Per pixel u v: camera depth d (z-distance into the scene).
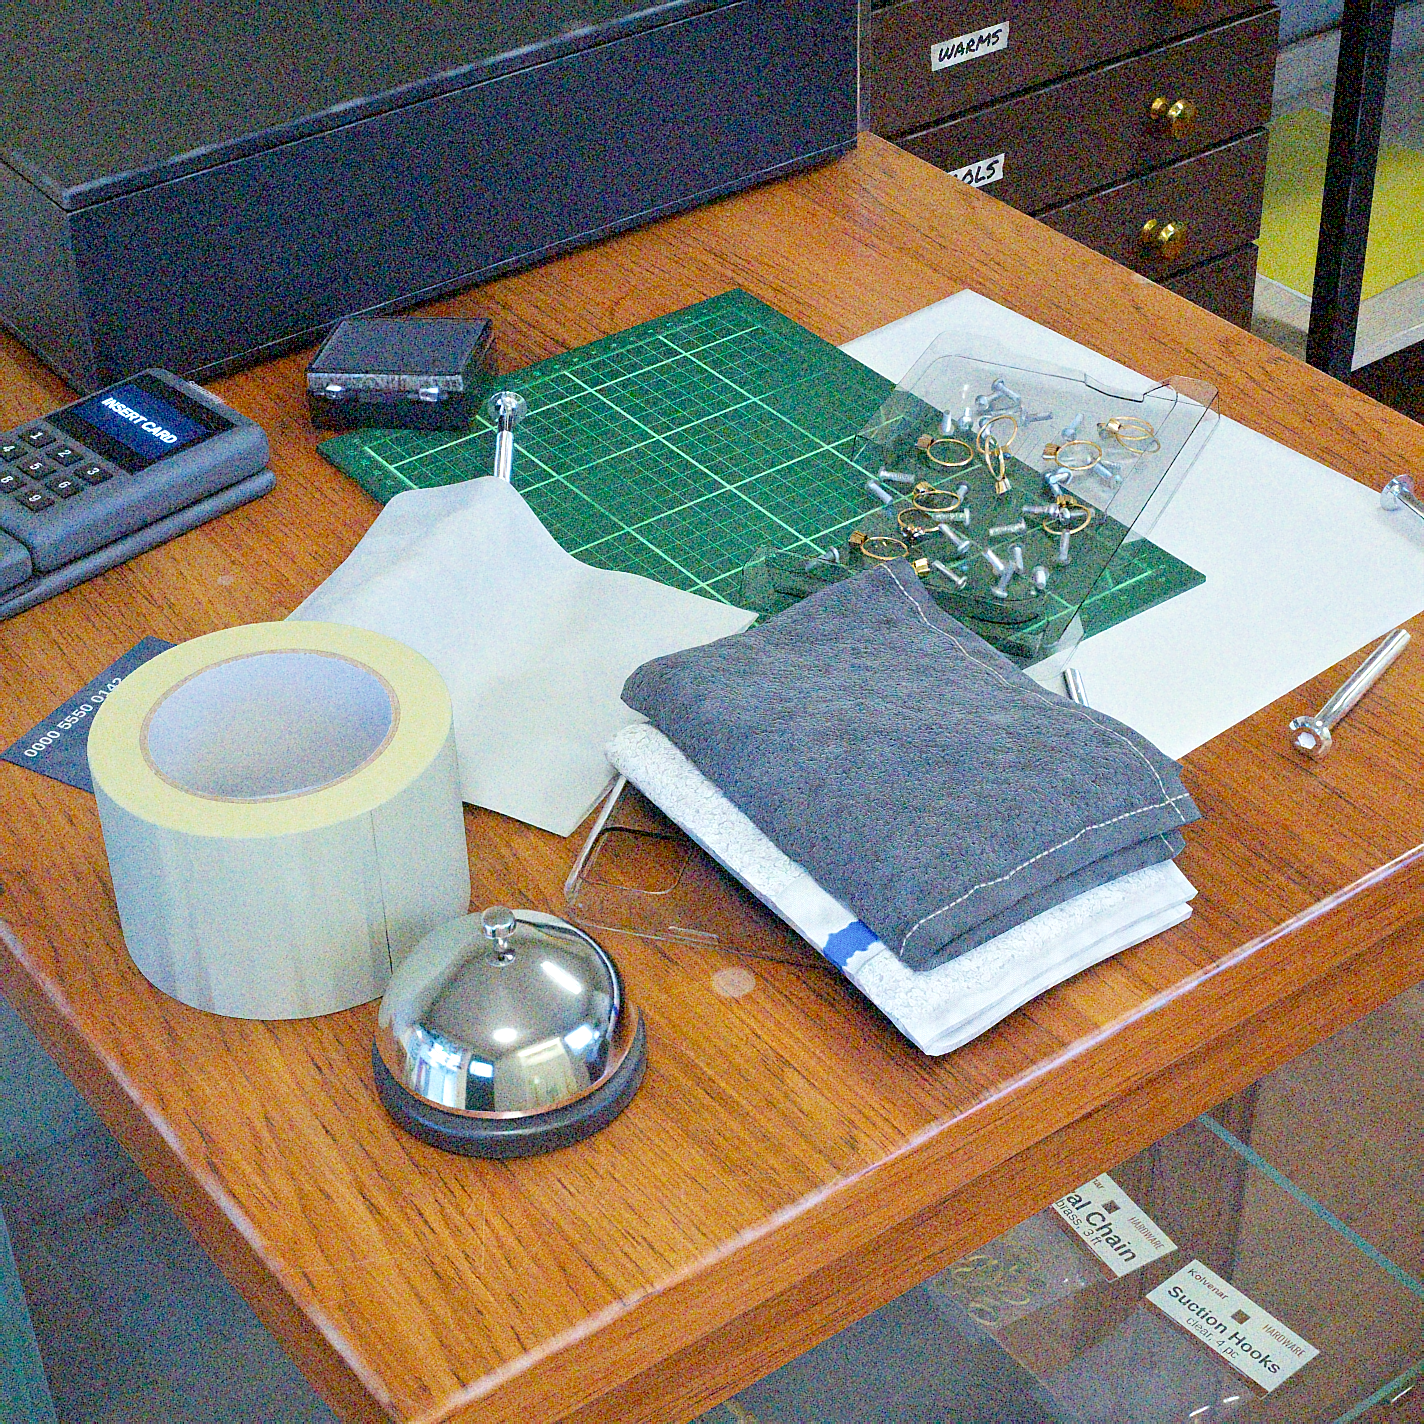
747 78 1.309
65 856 0.955
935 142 2.043
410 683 0.903
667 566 1.084
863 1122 0.844
